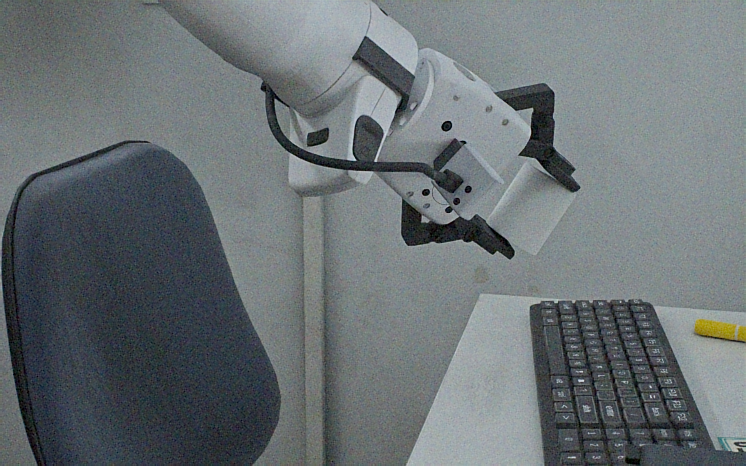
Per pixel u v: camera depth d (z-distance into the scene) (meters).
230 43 0.682
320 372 1.544
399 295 1.507
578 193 1.419
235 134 1.503
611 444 0.884
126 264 1.064
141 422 1.042
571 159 1.410
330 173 0.712
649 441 0.886
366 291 1.516
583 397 0.975
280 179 1.504
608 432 0.905
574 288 1.450
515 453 0.917
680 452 0.664
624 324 1.149
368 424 1.565
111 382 1.010
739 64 1.337
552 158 0.834
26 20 1.530
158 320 1.113
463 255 1.473
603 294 1.444
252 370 1.240
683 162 1.380
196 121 1.511
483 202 0.741
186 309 1.163
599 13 1.359
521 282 1.464
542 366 1.065
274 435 1.603
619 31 1.359
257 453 1.263
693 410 0.952
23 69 1.549
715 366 1.102
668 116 1.370
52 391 0.908
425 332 1.512
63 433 0.911
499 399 1.023
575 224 1.429
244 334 1.247
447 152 0.770
